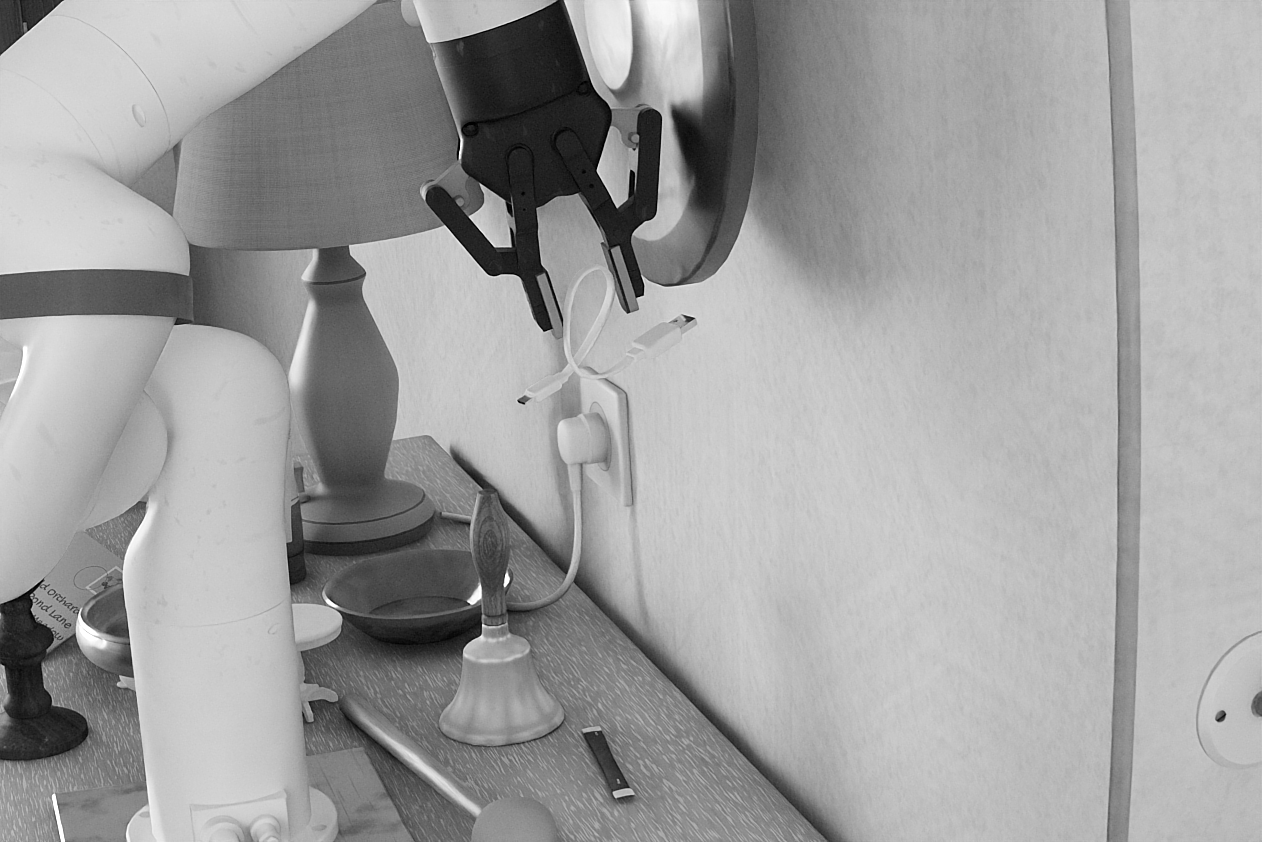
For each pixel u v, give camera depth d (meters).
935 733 1.164
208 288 3.593
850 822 1.288
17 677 1.566
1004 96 1.032
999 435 1.069
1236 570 0.962
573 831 1.346
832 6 1.215
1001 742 1.085
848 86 1.207
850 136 1.211
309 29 1.103
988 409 1.079
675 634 1.581
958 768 1.137
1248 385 0.952
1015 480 1.055
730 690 1.479
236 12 1.093
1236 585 0.963
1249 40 0.934
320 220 1.786
